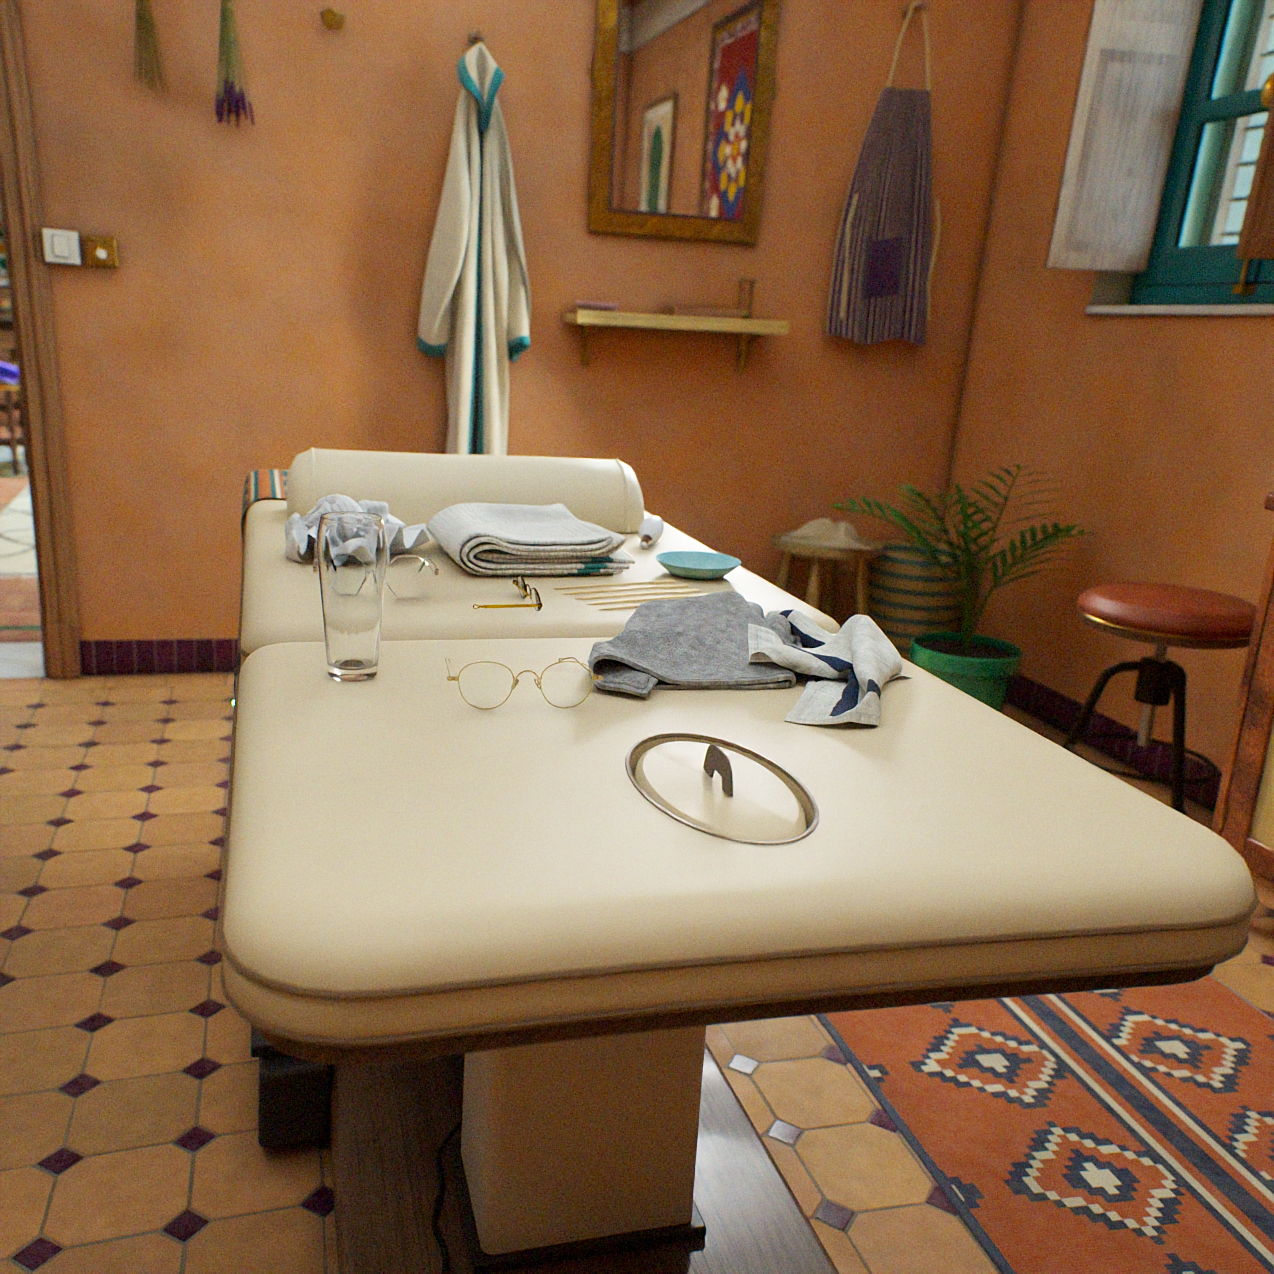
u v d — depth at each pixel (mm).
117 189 3112
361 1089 1549
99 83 3048
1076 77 3369
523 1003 704
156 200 3140
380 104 3214
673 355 3593
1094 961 809
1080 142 3075
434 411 3452
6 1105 1664
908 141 3542
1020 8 3597
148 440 3280
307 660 1170
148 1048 1786
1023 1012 1994
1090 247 3161
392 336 3369
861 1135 1680
